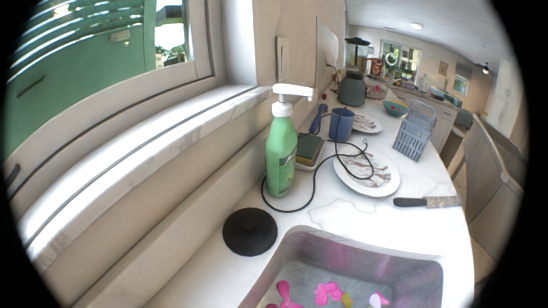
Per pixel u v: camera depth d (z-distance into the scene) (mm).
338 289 267
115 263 95
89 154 118
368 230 225
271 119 403
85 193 73
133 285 97
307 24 487
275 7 283
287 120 251
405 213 231
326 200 303
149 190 151
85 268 53
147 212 149
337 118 445
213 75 305
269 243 229
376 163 373
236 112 226
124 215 119
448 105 1000
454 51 2133
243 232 246
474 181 265
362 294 234
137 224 135
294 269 346
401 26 2662
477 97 2109
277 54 338
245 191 324
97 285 54
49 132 63
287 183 305
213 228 247
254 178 347
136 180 111
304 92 212
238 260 207
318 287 285
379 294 213
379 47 4219
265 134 353
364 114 629
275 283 313
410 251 158
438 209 202
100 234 87
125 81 156
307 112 640
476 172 273
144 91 189
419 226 192
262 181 359
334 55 1285
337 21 1276
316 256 311
